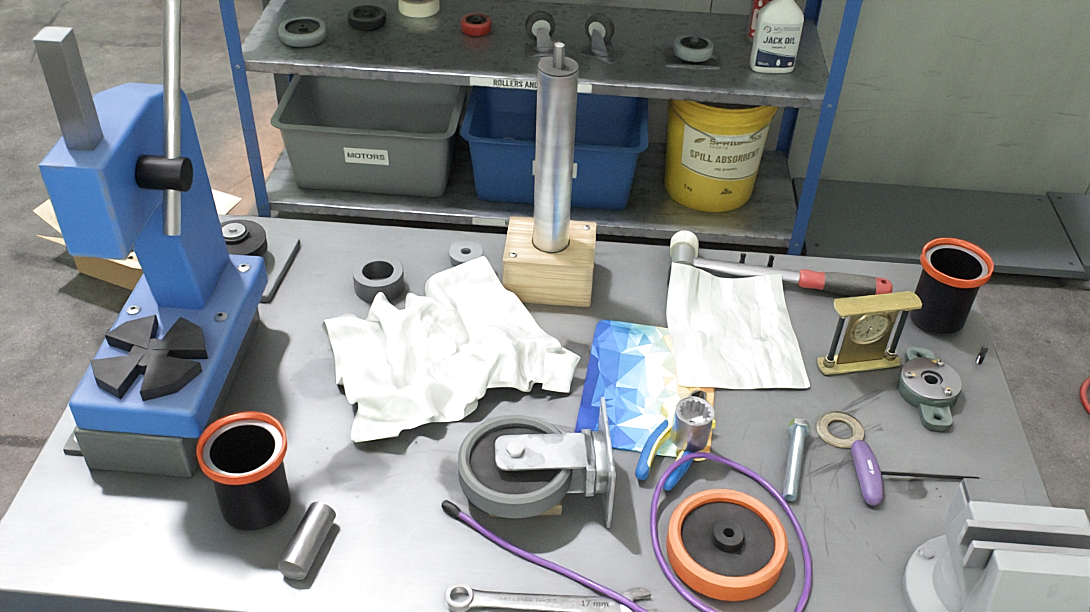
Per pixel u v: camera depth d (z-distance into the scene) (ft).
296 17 8.753
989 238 9.498
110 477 3.775
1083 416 8.138
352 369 4.199
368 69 8.333
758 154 9.128
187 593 3.421
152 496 3.717
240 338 3.982
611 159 8.930
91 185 3.053
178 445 3.663
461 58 8.505
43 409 7.842
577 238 4.574
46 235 9.450
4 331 8.473
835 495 3.822
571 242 4.551
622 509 3.743
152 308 3.942
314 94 9.923
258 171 9.063
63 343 8.390
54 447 3.872
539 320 4.500
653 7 9.356
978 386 4.278
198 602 3.397
